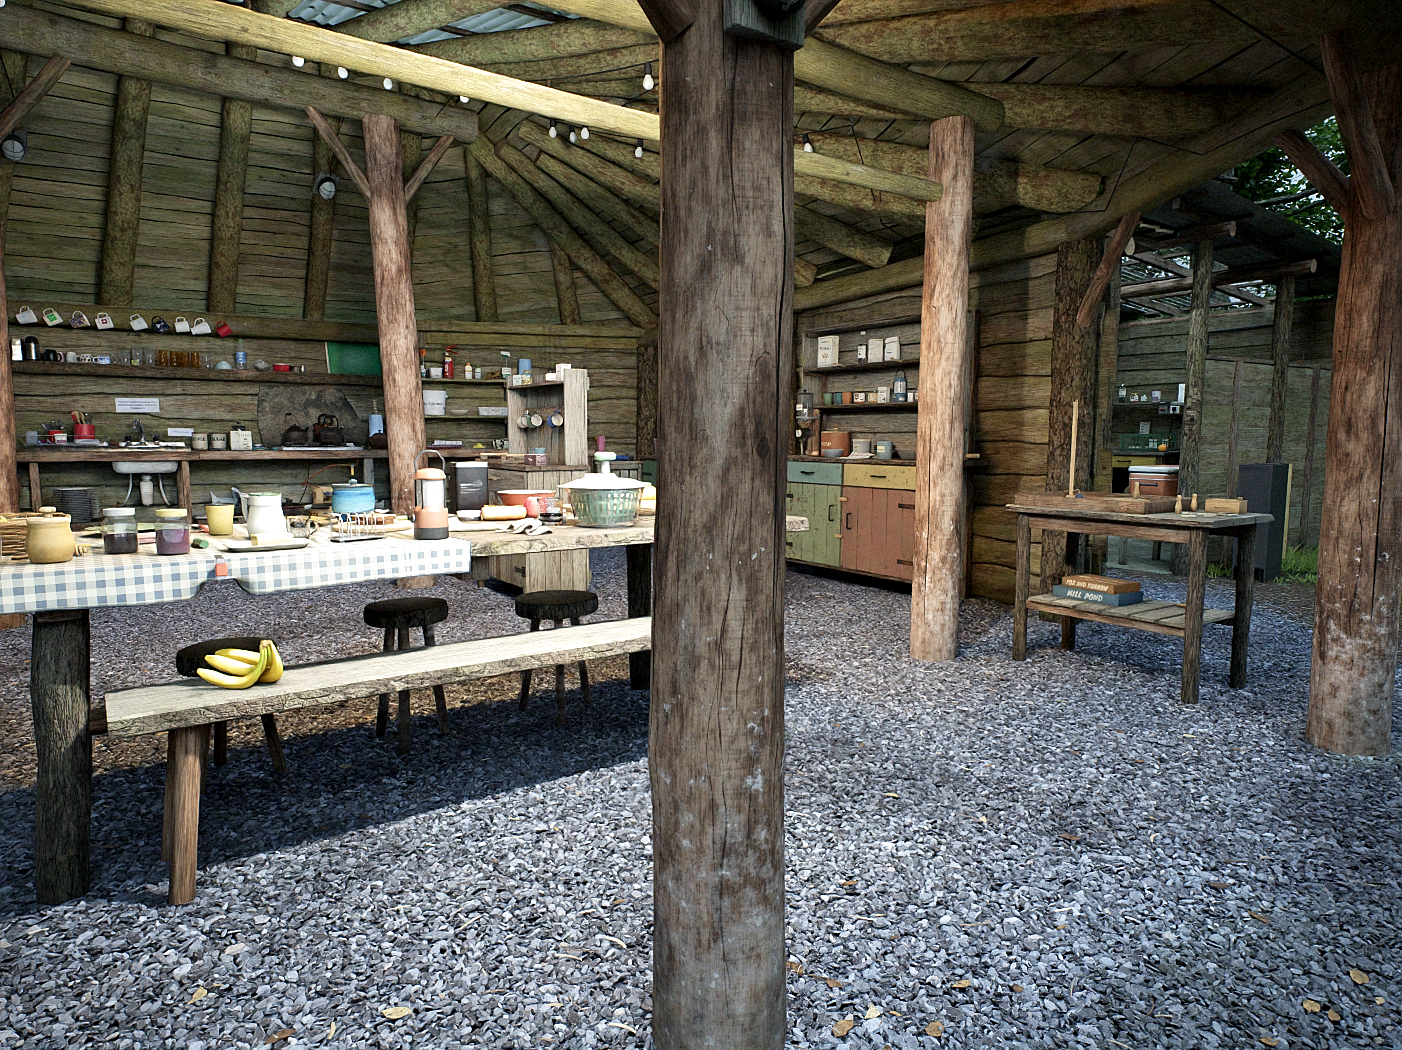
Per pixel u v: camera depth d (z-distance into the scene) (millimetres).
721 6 1277
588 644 2517
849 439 6271
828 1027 1550
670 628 1400
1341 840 2289
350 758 2836
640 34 3769
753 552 1358
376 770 2742
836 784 2617
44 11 4631
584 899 2016
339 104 5441
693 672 1377
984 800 2506
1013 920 1895
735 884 1396
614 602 5407
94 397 6788
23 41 4601
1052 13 3271
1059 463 4777
